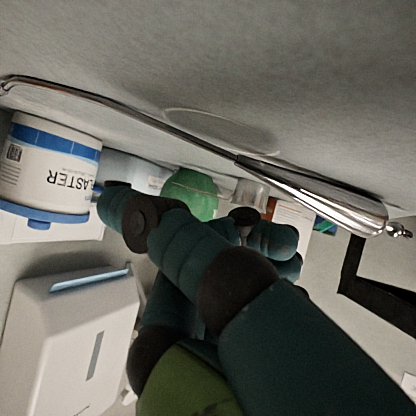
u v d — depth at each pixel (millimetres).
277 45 52
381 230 164
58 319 524
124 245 839
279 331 52
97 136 386
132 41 69
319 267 1135
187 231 73
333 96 65
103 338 642
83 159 389
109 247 779
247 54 59
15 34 90
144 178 568
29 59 114
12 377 521
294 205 474
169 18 55
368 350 1047
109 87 118
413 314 521
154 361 66
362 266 1075
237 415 51
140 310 832
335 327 56
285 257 105
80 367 593
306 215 484
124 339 726
